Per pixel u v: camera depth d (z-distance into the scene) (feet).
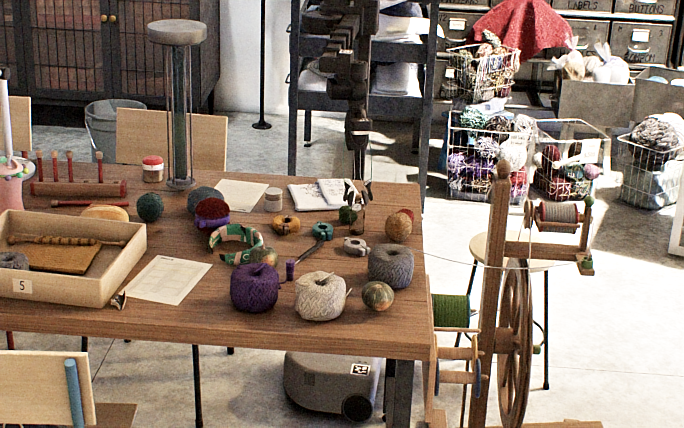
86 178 8.916
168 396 10.126
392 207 8.600
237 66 19.164
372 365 9.850
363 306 6.874
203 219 7.756
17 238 7.472
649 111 16.374
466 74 16.193
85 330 6.565
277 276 6.767
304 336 6.476
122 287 6.977
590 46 17.258
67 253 7.272
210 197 7.917
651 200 15.379
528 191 16.092
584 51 17.295
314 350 6.509
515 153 15.143
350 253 7.658
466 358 7.033
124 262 7.044
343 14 9.215
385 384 9.712
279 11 18.724
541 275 13.181
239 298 6.676
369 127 7.629
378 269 7.076
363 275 7.328
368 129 7.632
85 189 8.490
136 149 10.096
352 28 8.596
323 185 8.849
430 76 13.941
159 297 6.854
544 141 18.593
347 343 6.474
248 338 6.508
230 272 7.275
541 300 12.502
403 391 6.693
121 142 10.104
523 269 8.375
